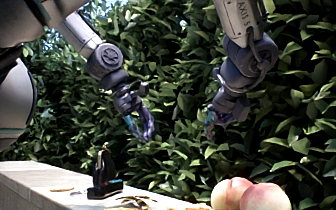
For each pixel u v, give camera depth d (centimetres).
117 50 78.3
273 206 56.9
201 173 120.8
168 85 133.7
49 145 239.8
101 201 89.0
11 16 29.8
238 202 65.3
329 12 89.1
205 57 131.0
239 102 58.0
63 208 84.0
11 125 44.5
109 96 164.0
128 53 155.0
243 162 102.7
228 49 55.2
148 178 146.3
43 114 240.9
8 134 45.1
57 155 247.1
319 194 98.5
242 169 107.4
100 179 106.7
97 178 106.9
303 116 94.0
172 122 158.3
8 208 152.3
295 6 92.9
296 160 95.7
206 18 120.4
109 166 110.3
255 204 57.9
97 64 75.8
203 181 112.3
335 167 79.0
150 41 155.4
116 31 165.4
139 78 153.2
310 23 90.0
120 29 165.8
